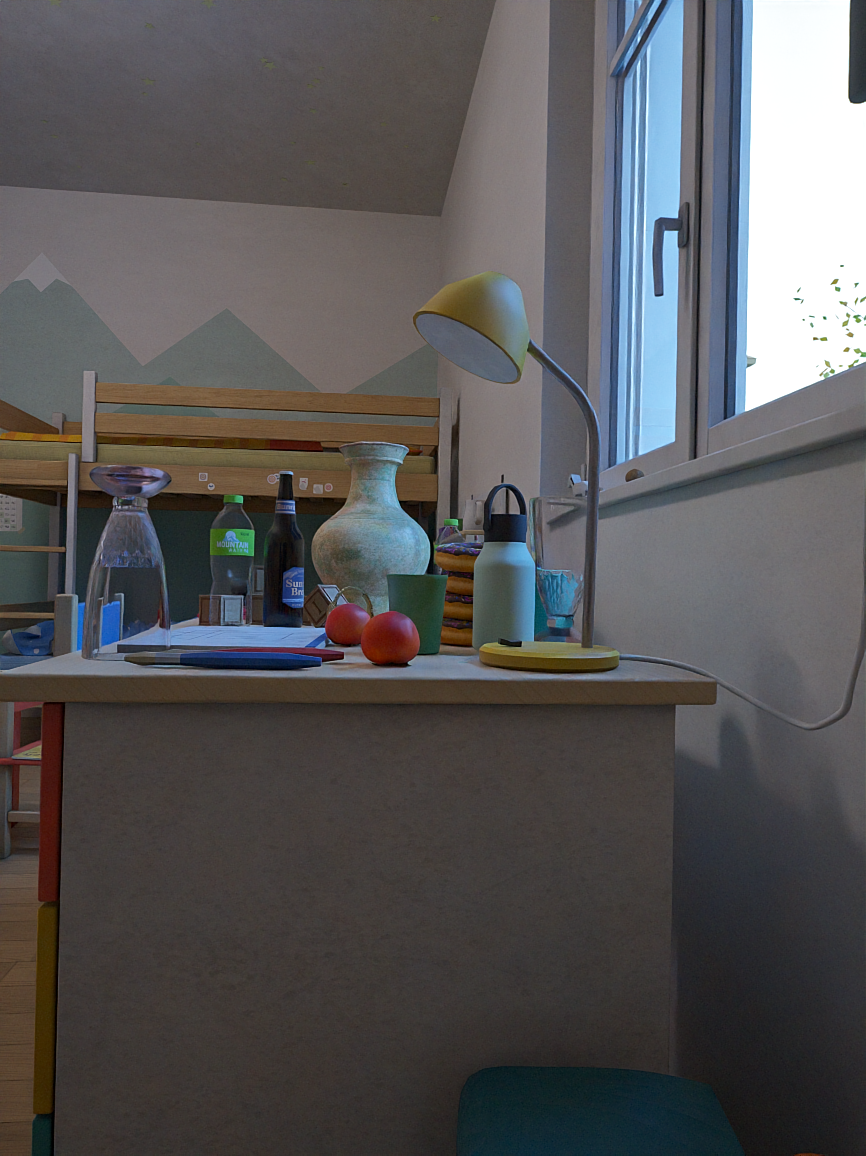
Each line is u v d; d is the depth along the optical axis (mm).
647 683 677
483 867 682
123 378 4228
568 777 690
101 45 3037
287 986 664
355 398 3376
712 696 683
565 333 1974
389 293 4381
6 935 1675
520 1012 685
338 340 4351
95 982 647
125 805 650
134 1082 650
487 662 742
